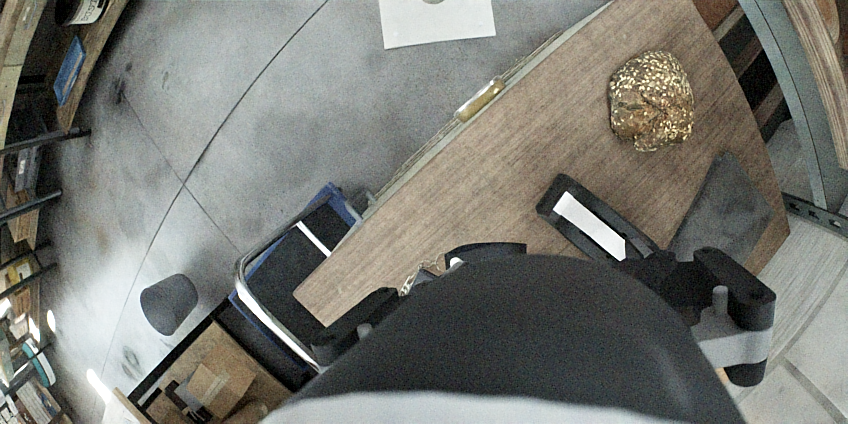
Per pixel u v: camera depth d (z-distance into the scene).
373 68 1.269
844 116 0.220
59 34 0.999
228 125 1.335
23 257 1.253
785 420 0.215
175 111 1.318
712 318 0.075
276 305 1.362
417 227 0.390
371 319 0.123
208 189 1.414
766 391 0.268
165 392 1.563
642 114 0.316
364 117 1.320
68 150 1.372
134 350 1.744
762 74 0.486
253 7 1.197
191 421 1.617
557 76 0.342
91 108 1.304
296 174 1.386
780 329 0.306
